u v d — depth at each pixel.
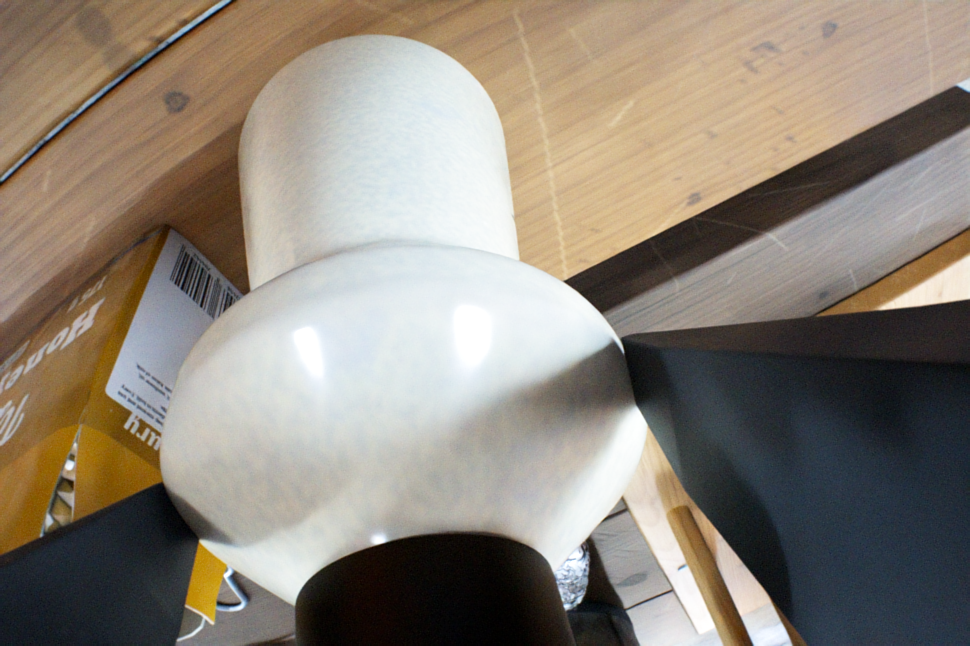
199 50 0.147
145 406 0.127
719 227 0.276
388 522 0.059
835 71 0.180
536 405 0.064
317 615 0.056
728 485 0.051
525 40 0.161
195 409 0.063
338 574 0.057
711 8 0.162
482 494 0.061
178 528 0.073
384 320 0.060
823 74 0.181
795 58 0.176
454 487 0.060
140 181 0.166
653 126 0.185
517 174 0.188
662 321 0.281
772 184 0.279
